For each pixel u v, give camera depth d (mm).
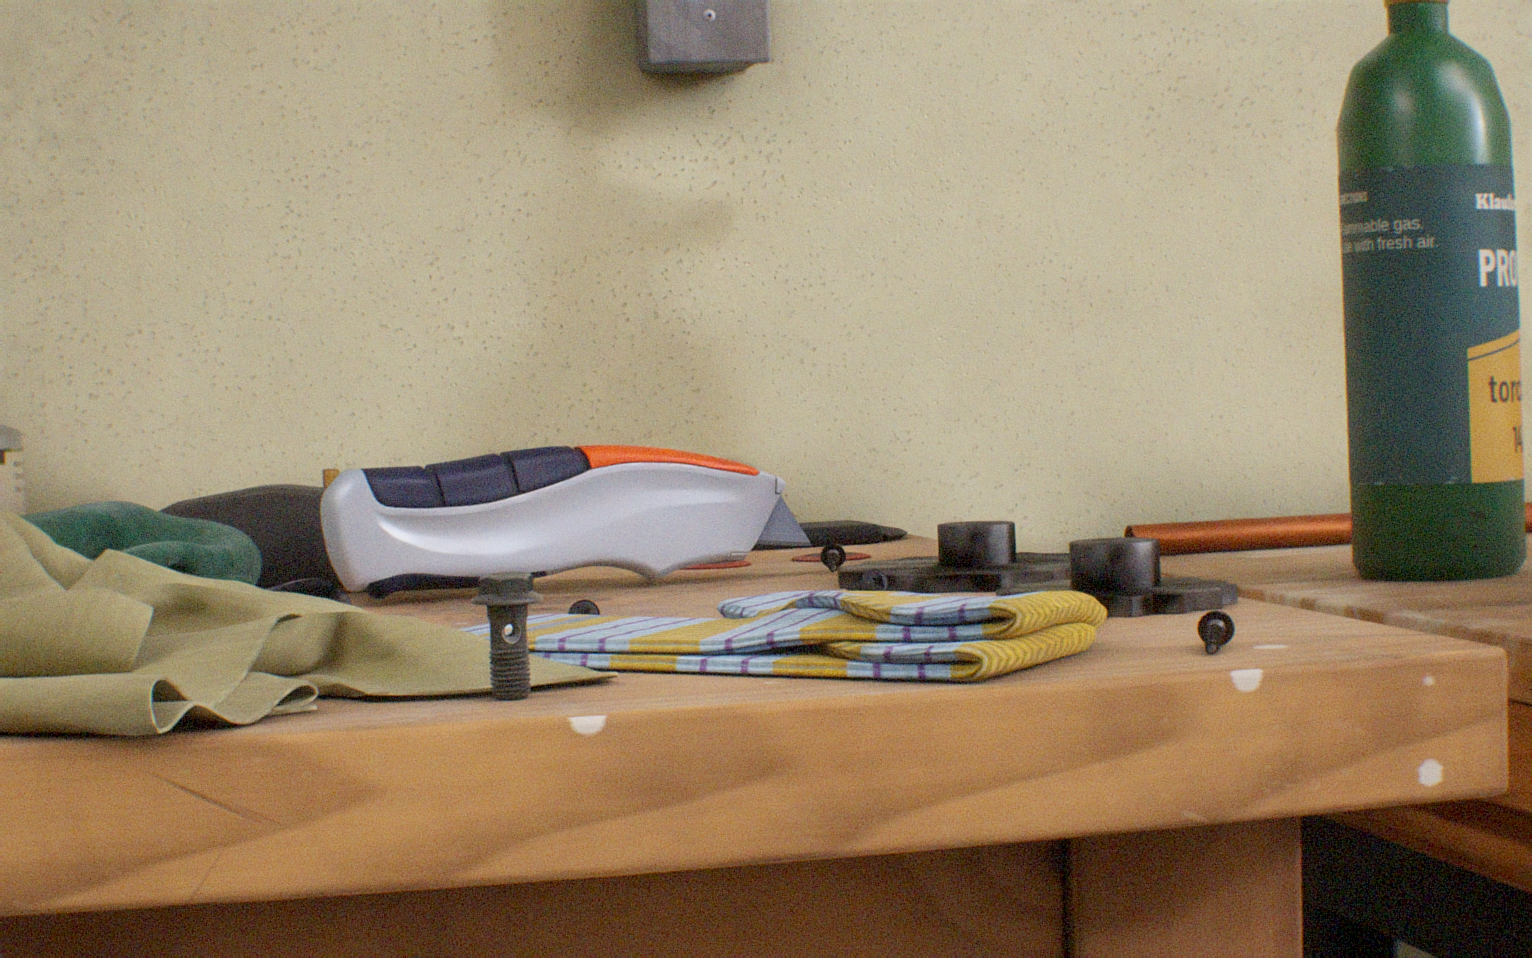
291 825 557
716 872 625
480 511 884
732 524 921
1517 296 1037
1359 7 1279
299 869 558
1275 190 1271
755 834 580
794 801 582
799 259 1219
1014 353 1244
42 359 1144
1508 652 821
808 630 632
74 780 546
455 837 565
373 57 1172
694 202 1207
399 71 1175
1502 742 621
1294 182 1273
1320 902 1100
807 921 631
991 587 838
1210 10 1261
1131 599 735
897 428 1232
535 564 894
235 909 600
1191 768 603
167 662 608
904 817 587
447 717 572
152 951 596
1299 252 1275
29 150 1139
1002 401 1243
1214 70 1262
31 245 1141
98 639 606
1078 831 597
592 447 905
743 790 579
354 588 873
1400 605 934
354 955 607
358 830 560
